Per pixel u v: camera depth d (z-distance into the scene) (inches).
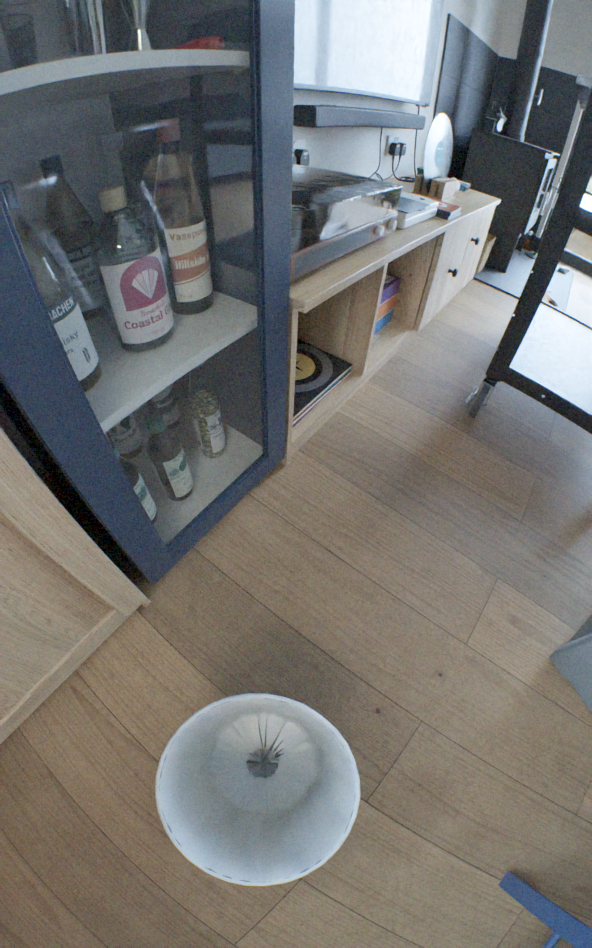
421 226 33.19
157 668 26.95
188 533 28.23
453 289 53.37
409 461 38.73
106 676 26.33
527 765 21.22
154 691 25.88
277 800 21.16
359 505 35.66
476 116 59.07
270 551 32.98
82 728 23.74
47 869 16.60
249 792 21.51
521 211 57.80
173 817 13.66
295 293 22.96
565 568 31.00
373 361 43.71
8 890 14.79
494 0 34.48
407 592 30.56
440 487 36.79
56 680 22.62
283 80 11.44
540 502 35.54
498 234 64.60
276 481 37.30
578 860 15.46
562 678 24.99
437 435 40.91
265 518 34.91
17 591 16.35
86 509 22.72
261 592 30.80
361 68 27.60
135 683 26.16
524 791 20.02
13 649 17.88
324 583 31.22
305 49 21.99
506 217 60.83
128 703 25.20
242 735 23.98
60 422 14.05
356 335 38.78
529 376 36.14
